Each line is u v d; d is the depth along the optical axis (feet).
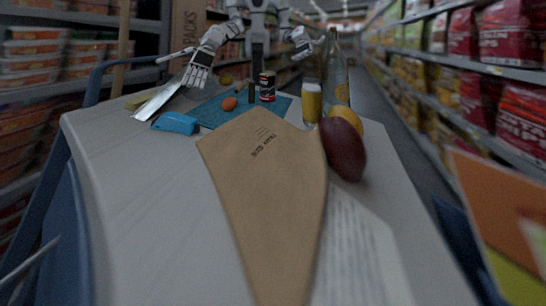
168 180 0.894
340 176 0.900
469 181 0.688
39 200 1.772
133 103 1.705
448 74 3.686
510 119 2.584
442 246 0.742
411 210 0.821
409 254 0.695
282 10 3.567
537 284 0.656
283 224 0.690
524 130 2.487
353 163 0.817
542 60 2.470
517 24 2.438
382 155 1.083
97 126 1.488
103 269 0.701
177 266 0.637
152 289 0.612
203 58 1.748
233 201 0.758
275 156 0.968
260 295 0.569
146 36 4.144
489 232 0.682
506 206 0.661
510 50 2.454
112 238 0.736
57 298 0.850
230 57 5.343
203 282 0.603
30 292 1.933
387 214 0.784
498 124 2.699
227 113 1.476
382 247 0.691
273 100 1.732
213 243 0.666
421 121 5.159
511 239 0.665
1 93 2.254
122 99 2.021
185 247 0.669
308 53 1.618
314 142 1.004
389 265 0.659
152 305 0.590
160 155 1.057
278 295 0.570
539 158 2.422
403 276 0.648
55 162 1.787
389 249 0.691
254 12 3.720
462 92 3.154
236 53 5.575
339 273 0.621
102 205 0.853
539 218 0.640
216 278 0.606
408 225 0.769
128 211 0.803
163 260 0.654
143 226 0.743
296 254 0.629
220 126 1.252
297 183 0.825
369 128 1.349
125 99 2.012
